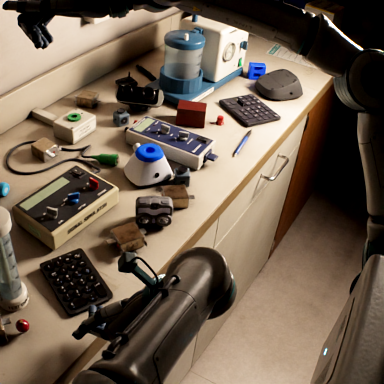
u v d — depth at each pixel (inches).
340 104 86.92
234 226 51.80
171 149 44.80
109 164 44.34
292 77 57.79
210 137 49.53
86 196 37.60
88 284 32.72
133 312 25.48
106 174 43.14
